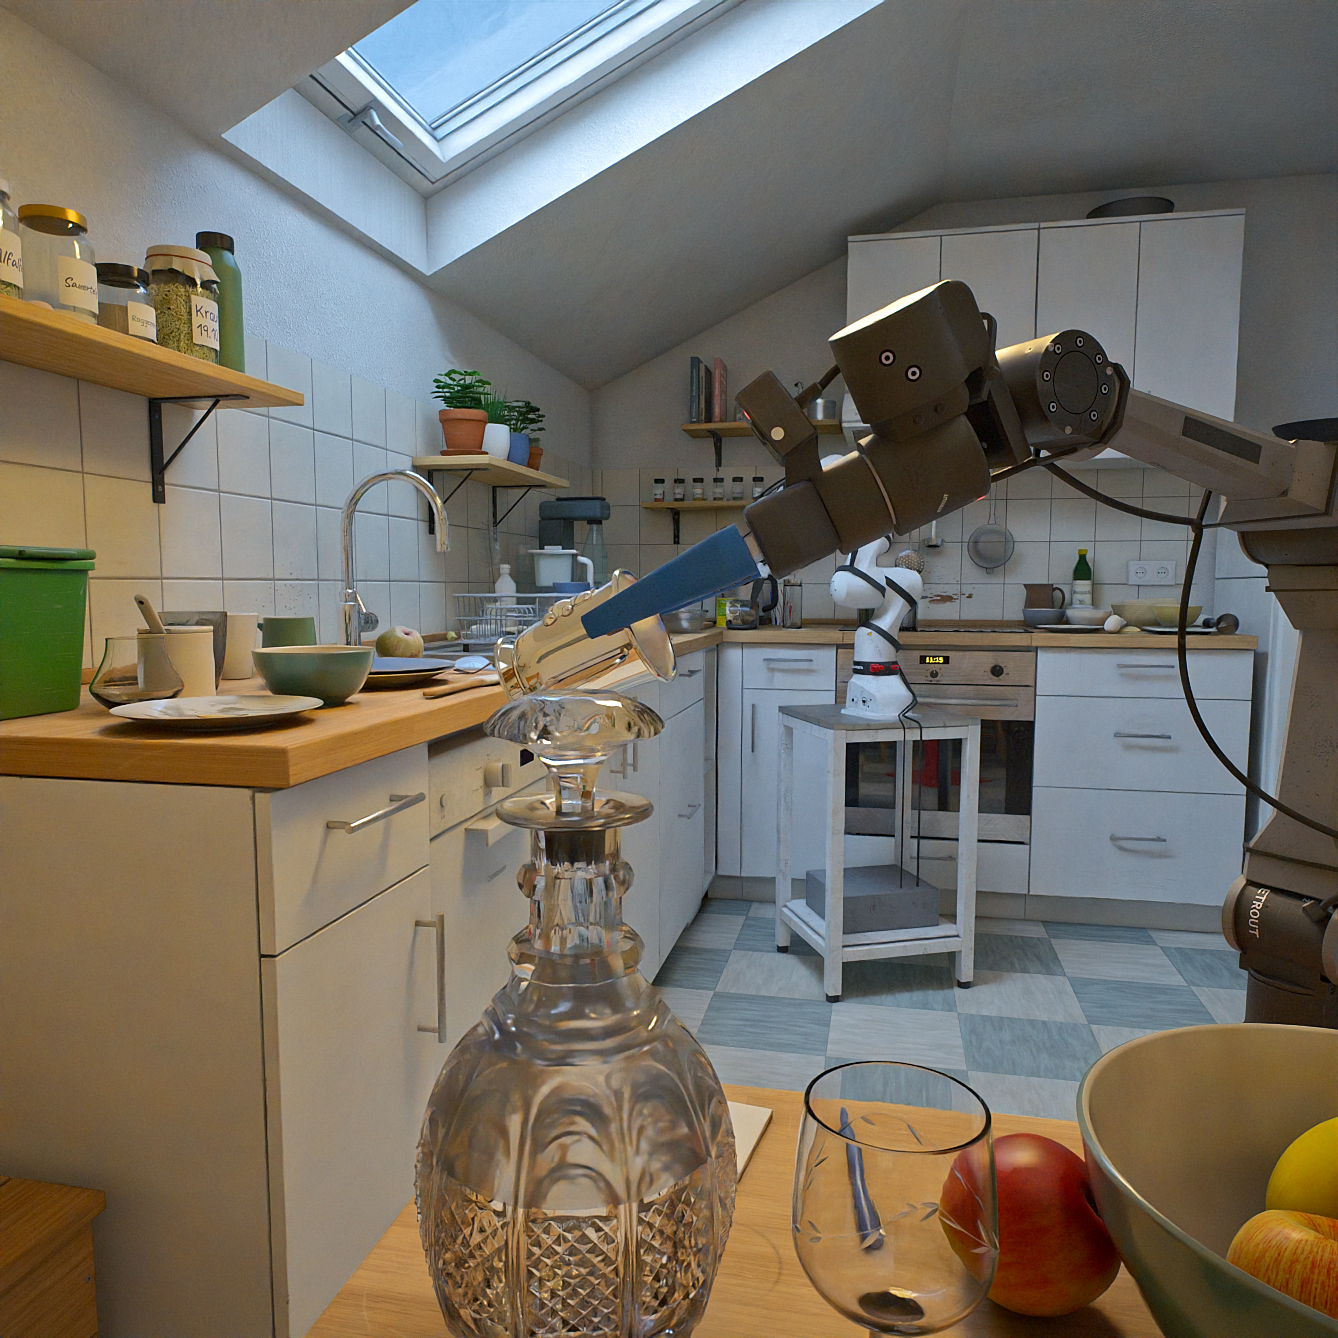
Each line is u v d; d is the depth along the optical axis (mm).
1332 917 668
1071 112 2860
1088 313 3176
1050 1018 2448
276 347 1874
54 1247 859
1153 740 2988
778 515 498
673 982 2667
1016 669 3052
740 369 3739
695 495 3708
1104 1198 370
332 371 2064
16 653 1049
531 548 3239
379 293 2258
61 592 1099
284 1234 929
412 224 2359
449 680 1496
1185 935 3033
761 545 500
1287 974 699
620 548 3892
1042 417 529
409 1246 473
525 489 3174
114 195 1486
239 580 1782
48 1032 964
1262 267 3343
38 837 946
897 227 3577
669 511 3838
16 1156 986
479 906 1381
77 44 1395
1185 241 3100
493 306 2765
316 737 931
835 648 3164
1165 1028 2393
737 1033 2363
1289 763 709
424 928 1198
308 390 1980
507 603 2702
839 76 2392
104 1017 948
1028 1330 420
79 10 1346
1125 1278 452
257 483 1827
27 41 1332
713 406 3773
